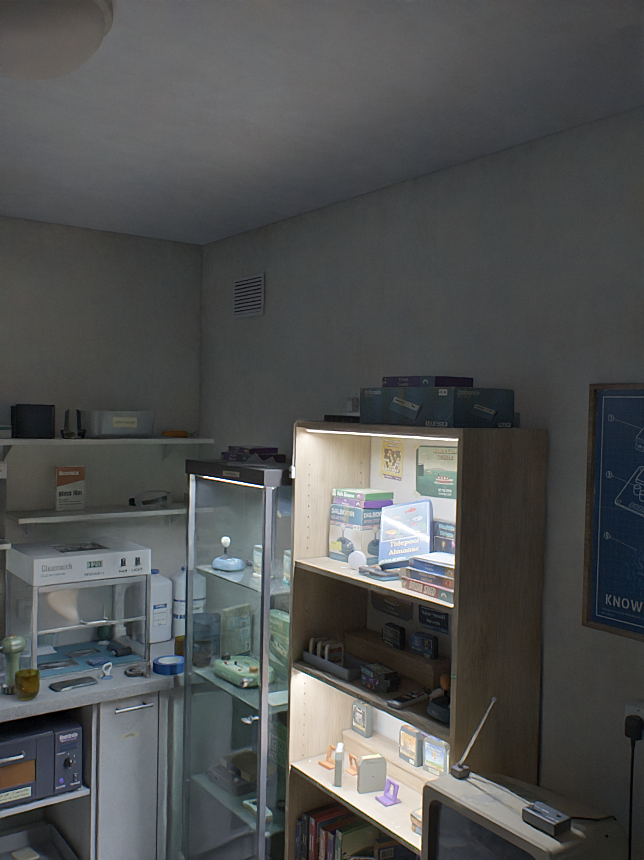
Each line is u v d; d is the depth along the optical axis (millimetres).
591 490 1976
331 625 2564
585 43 1572
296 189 2674
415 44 1592
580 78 1737
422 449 2430
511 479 2001
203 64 1708
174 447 3503
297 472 2467
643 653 1877
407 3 1432
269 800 3122
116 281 3418
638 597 1885
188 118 2032
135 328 3474
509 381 2201
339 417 2389
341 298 2809
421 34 1549
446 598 1979
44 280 3246
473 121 2009
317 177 2529
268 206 2910
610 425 1945
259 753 2495
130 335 3463
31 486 3247
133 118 2041
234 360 3409
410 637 2389
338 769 2341
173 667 2981
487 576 1964
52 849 3066
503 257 2218
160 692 2973
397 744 2509
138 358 3487
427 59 1659
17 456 3211
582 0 1408
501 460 1977
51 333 3269
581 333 2014
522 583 2039
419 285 2490
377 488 2602
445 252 2399
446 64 1681
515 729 2045
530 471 2040
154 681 2914
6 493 3192
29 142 2248
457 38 1563
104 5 1406
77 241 3316
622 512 1919
